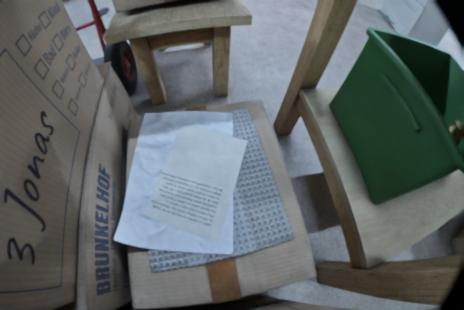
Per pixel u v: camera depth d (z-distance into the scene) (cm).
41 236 16.2
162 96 72.6
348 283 33.6
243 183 36.9
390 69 24.7
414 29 98.6
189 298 28.1
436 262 15.9
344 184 36.2
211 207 34.3
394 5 118.0
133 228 32.9
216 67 64.3
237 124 42.9
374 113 30.9
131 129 42.7
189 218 33.6
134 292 28.2
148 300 27.7
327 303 44.6
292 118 60.4
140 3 42.5
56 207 19.6
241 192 36.2
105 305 22.9
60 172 21.3
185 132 41.4
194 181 36.5
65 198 21.6
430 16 80.9
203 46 94.7
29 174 16.1
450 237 47.6
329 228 54.6
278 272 29.7
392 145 27.6
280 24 107.2
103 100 35.0
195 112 43.9
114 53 58.7
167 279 29.4
